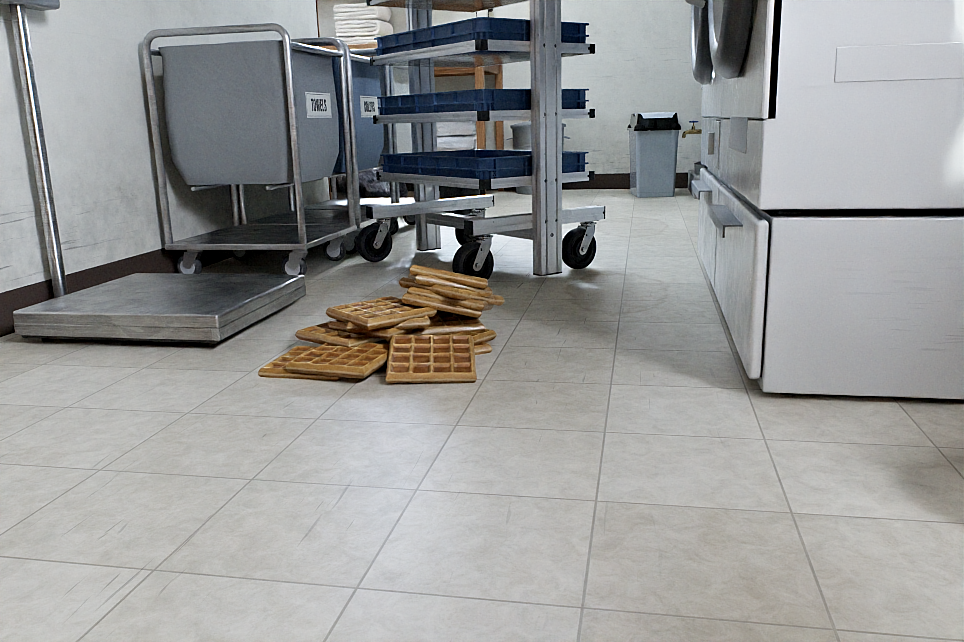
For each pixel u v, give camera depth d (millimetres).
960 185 1206
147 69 2362
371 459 1147
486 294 1688
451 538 924
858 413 1268
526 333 1796
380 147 3133
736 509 972
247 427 1282
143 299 1874
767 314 1306
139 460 1165
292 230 2718
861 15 1177
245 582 846
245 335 1846
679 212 3933
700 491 1021
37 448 1220
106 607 808
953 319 1253
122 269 2334
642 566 855
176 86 2381
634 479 1060
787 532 916
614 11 5037
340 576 852
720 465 1095
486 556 883
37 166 1932
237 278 2101
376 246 2742
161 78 2509
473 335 1685
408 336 1594
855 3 1175
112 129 2283
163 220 2469
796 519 944
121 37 2314
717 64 1507
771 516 953
